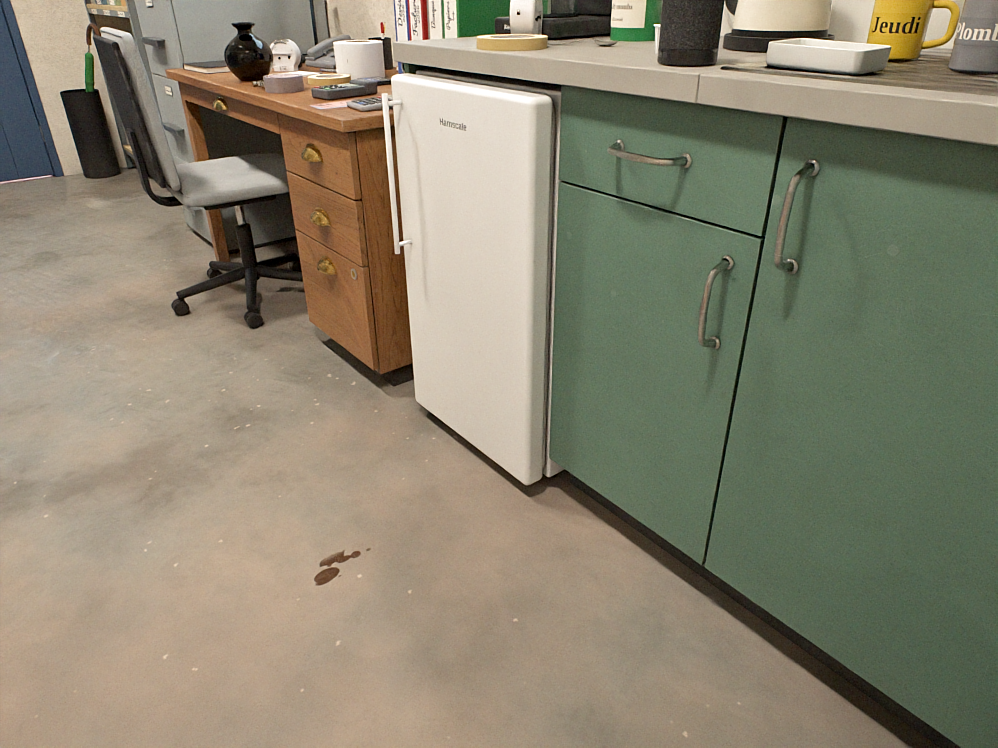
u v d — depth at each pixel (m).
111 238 3.155
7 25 3.815
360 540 1.428
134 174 4.225
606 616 1.251
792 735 1.051
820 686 1.124
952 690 0.912
